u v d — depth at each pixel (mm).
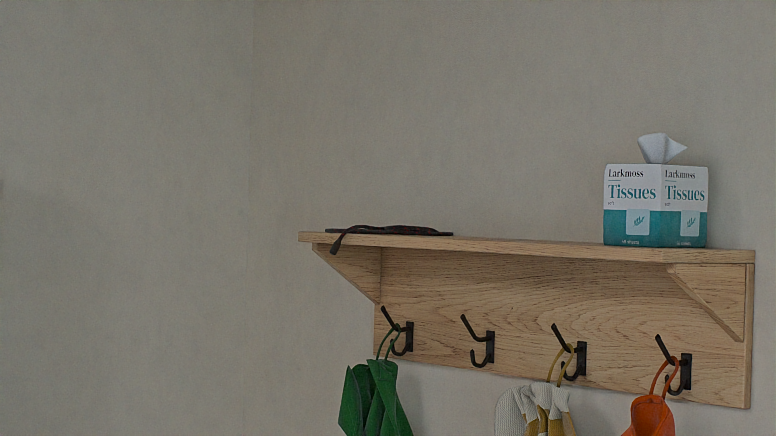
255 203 3705
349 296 3413
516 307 2971
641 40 2764
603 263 2798
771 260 2536
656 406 2612
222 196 3690
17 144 3404
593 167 2850
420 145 3234
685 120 2682
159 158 3596
